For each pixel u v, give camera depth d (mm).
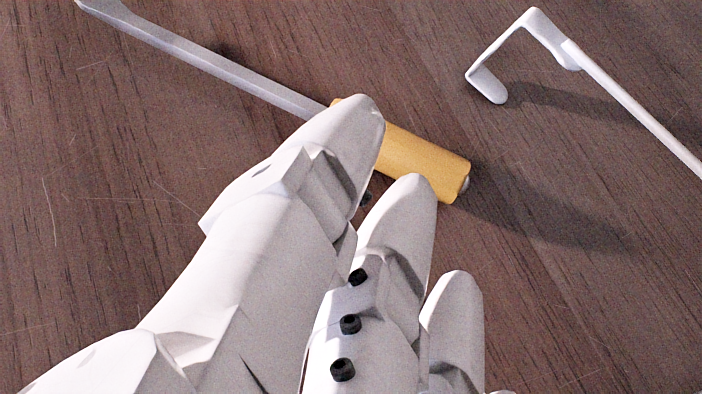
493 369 231
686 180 326
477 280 253
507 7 376
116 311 206
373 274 77
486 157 296
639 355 253
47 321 198
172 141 252
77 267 211
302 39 309
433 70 323
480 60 304
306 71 297
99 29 277
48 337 196
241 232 54
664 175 324
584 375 240
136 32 264
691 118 360
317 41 312
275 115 275
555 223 283
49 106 246
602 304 263
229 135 262
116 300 208
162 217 231
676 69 387
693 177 329
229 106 271
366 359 64
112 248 219
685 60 396
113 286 211
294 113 264
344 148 81
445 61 330
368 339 67
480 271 256
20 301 200
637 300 269
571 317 255
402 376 66
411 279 88
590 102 343
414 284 88
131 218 227
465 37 347
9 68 252
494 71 336
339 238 71
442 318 98
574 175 305
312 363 67
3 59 253
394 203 100
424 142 257
